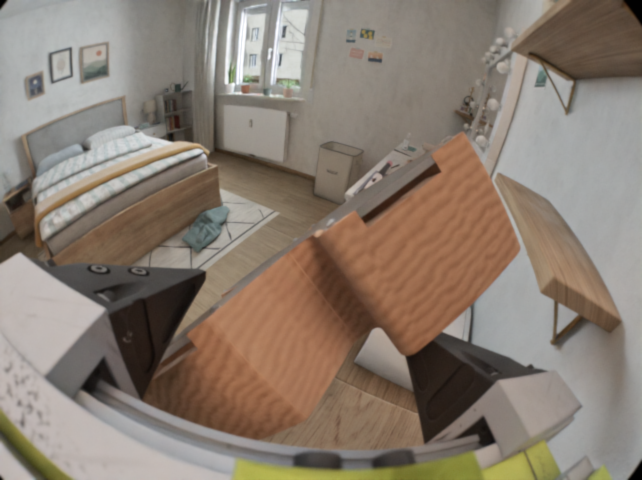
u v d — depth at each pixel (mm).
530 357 219
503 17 686
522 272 341
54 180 1082
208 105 2522
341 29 1605
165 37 2065
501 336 327
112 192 1095
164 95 2426
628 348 63
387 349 331
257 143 2645
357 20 1492
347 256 75
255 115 2443
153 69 2235
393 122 1920
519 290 330
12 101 696
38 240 806
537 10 270
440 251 77
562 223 220
